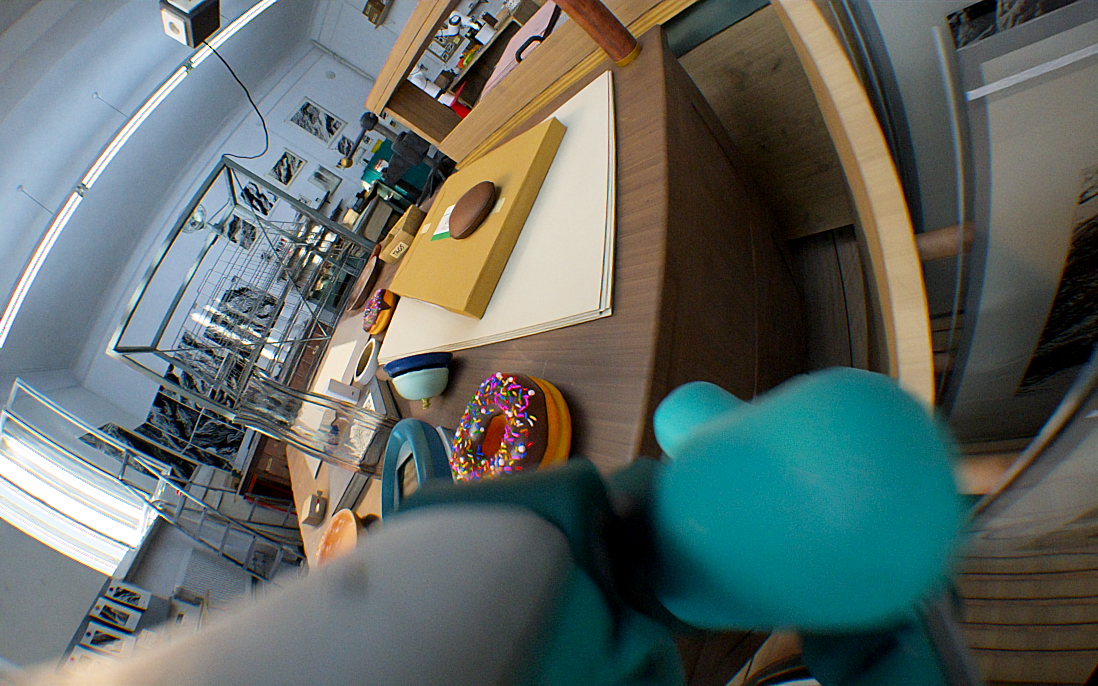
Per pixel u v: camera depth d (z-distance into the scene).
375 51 6.328
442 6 0.543
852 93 0.113
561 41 0.546
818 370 0.660
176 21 0.566
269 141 5.586
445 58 6.079
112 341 0.885
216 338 4.548
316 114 6.185
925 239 0.109
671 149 0.291
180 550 1.903
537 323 0.306
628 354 0.220
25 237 1.713
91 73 1.761
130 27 1.902
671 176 0.275
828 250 0.756
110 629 0.729
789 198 0.652
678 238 0.257
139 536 1.887
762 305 0.419
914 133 0.154
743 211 0.459
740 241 0.414
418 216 0.908
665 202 0.258
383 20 5.566
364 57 6.529
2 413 1.335
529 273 0.359
